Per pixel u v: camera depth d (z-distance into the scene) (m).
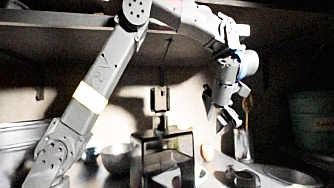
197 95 0.803
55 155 0.219
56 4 0.439
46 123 0.337
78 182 0.418
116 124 0.716
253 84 0.872
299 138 0.766
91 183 0.409
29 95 0.657
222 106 0.420
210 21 0.340
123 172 0.454
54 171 0.217
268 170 0.589
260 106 0.871
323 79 0.973
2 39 0.434
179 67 0.795
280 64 0.918
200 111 0.800
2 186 0.274
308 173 0.544
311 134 0.712
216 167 0.478
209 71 0.826
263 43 0.784
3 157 0.272
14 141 0.286
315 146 0.701
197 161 0.540
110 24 0.382
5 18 0.339
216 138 0.806
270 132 0.871
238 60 0.361
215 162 0.522
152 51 0.573
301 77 0.941
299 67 0.943
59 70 0.687
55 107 0.673
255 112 0.862
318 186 0.454
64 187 0.242
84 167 0.533
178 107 0.779
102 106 0.274
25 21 0.346
